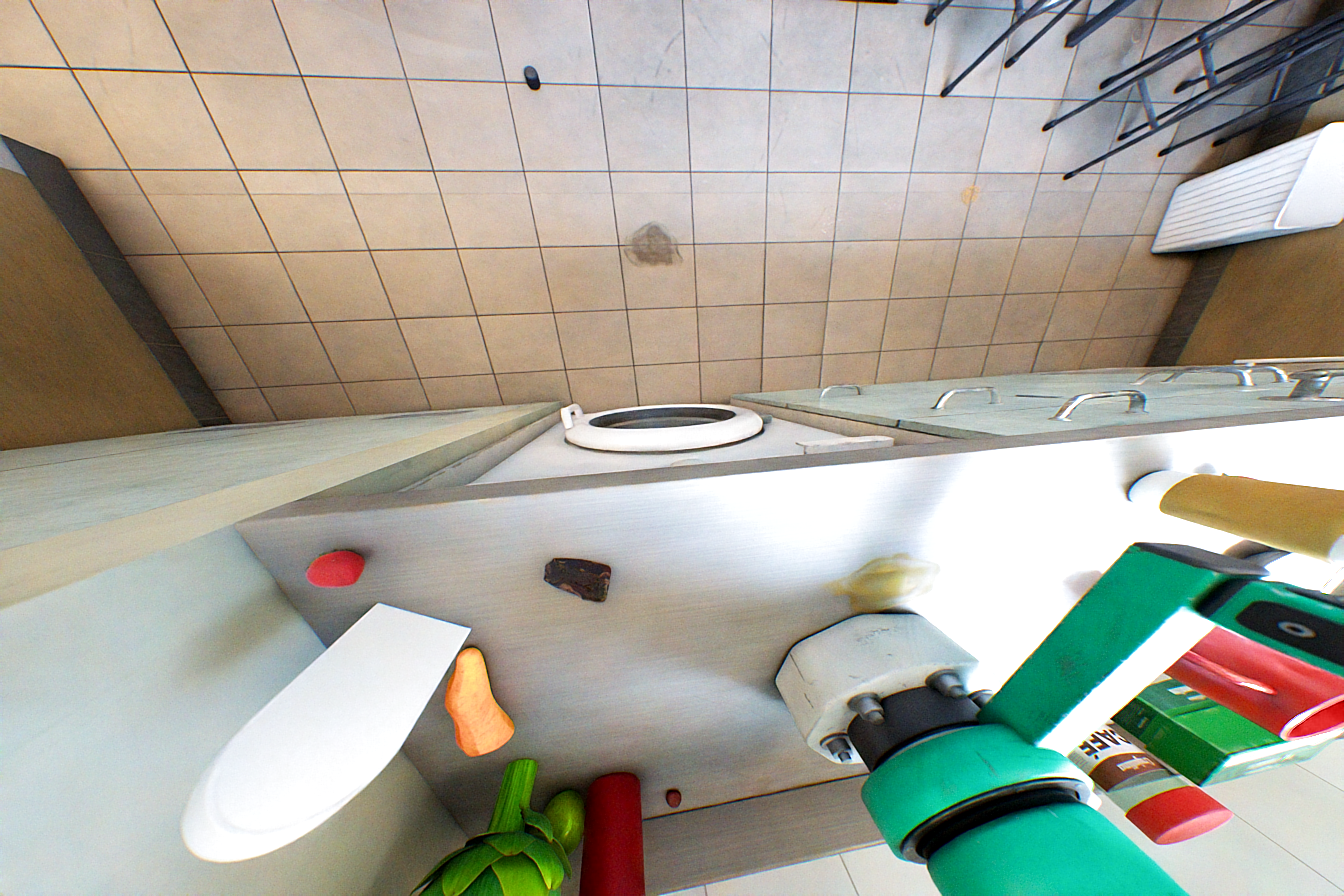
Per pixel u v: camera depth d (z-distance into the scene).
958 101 0.858
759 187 0.874
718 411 0.694
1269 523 0.176
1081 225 1.023
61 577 0.118
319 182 0.759
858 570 0.226
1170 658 0.148
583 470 0.377
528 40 0.714
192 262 0.784
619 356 0.995
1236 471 0.238
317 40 0.675
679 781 0.304
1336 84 0.875
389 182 0.774
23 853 0.098
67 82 0.654
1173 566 0.136
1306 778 0.326
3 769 0.097
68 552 0.139
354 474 0.244
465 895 0.176
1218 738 0.278
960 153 0.904
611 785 0.274
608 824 0.250
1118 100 0.905
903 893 0.271
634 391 1.042
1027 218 0.995
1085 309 1.136
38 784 0.102
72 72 0.652
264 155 0.730
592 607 0.208
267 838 0.103
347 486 0.226
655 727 0.267
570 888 0.282
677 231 0.889
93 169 0.706
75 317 0.684
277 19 0.658
